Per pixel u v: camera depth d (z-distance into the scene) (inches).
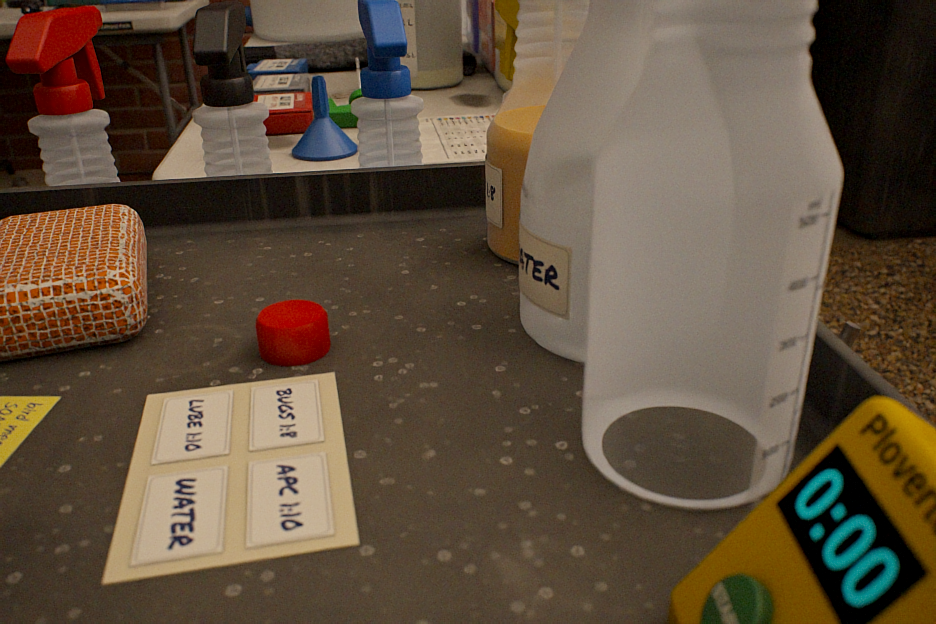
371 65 23.41
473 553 11.30
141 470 13.08
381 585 10.81
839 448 8.73
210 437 13.79
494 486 12.56
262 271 20.04
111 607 10.59
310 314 16.10
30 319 15.80
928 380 74.89
